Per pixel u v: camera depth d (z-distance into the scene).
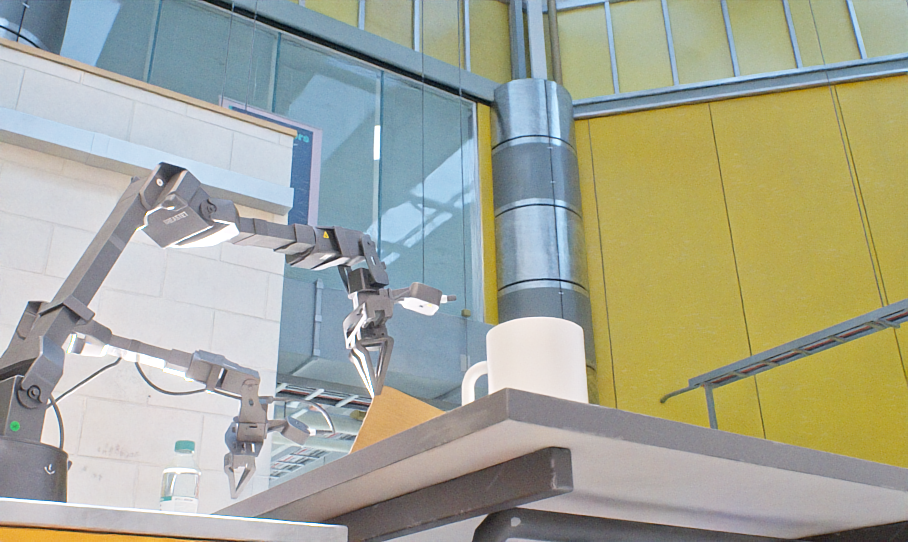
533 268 7.858
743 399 7.620
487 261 8.088
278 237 1.134
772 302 7.917
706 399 7.244
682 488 0.762
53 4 6.274
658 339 8.002
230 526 0.644
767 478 0.731
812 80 8.711
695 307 8.051
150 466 3.381
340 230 1.236
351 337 1.271
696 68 9.127
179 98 4.037
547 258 7.892
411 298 1.265
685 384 7.782
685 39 9.303
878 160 8.255
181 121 4.013
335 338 5.720
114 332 3.495
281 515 0.847
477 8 9.408
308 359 5.614
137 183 1.001
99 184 3.693
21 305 3.344
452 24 9.098
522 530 0.717
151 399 3.477
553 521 0.735
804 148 8.468
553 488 0.609
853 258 7.923
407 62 8.363
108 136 3.679
